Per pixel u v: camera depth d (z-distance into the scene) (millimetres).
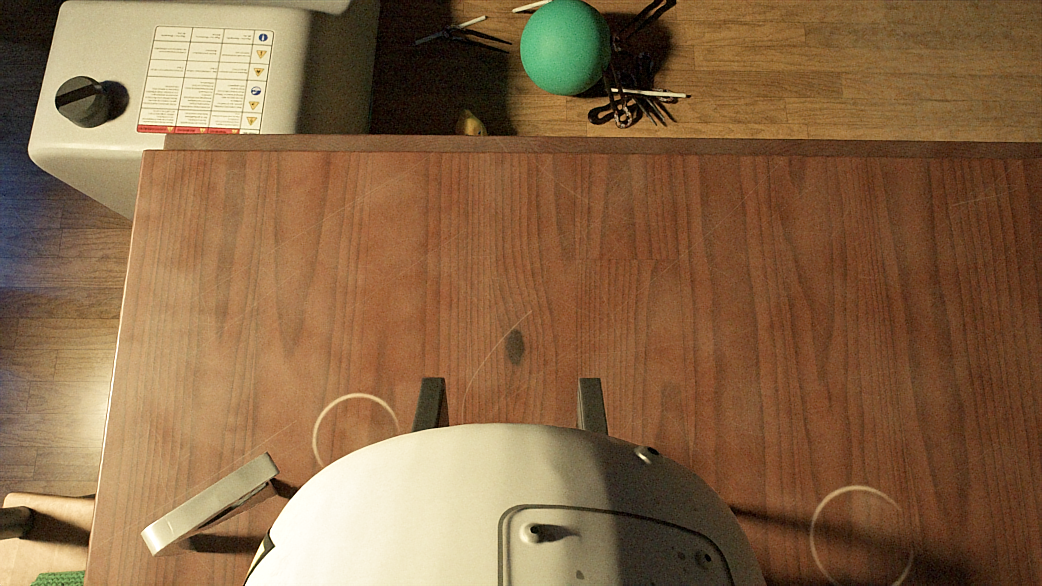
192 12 961
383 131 1316
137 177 994
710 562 76
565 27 1176
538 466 83
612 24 1378
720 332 484
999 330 487
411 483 82
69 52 946
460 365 476
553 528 74
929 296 492
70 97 892
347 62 1117
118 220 1267
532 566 70
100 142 914
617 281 491
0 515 678
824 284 493
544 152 515
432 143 544
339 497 84
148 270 488
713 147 547
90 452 1171
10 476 1159
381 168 509
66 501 722
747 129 1329
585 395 117
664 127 1327
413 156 511
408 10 1378
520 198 505
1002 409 474
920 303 491
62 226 1263
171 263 490
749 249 498
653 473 87
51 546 710
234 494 370
